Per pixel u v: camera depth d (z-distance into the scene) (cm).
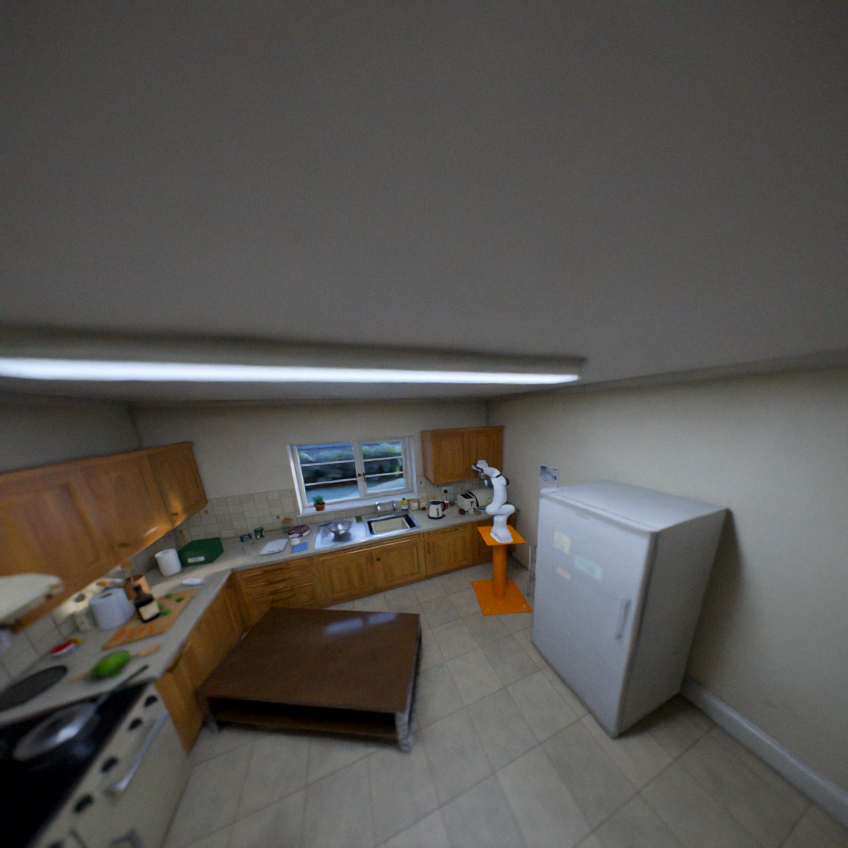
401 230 23.2
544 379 90.0
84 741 87.2
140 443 198.7
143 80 12.5
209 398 184.3
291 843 104.1
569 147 16.4
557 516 145.2
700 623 140.6
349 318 43.6
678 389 135.2
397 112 14.2
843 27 11.5
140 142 15.2
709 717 140.9
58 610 128.8
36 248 23.9
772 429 107.7
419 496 296.2
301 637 164.7
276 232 22.9
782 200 21.3
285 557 198.5
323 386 137.5
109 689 104.2
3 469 116.7
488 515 264.9
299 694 130.7
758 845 99.7
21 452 124.2
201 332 47.8
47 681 108.3
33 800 73.8
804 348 82.6
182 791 114.8
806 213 22.9
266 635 167.2
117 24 10.7
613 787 116.3
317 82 12.8
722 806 109.7
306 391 160.1
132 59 11.7
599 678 133.7
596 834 103.6
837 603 98.9
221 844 104.5
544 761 125.7
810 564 103.5
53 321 40.5
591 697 140.6
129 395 147.1
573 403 196.0
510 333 55.3
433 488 302.5
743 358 97.2
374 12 10.6
